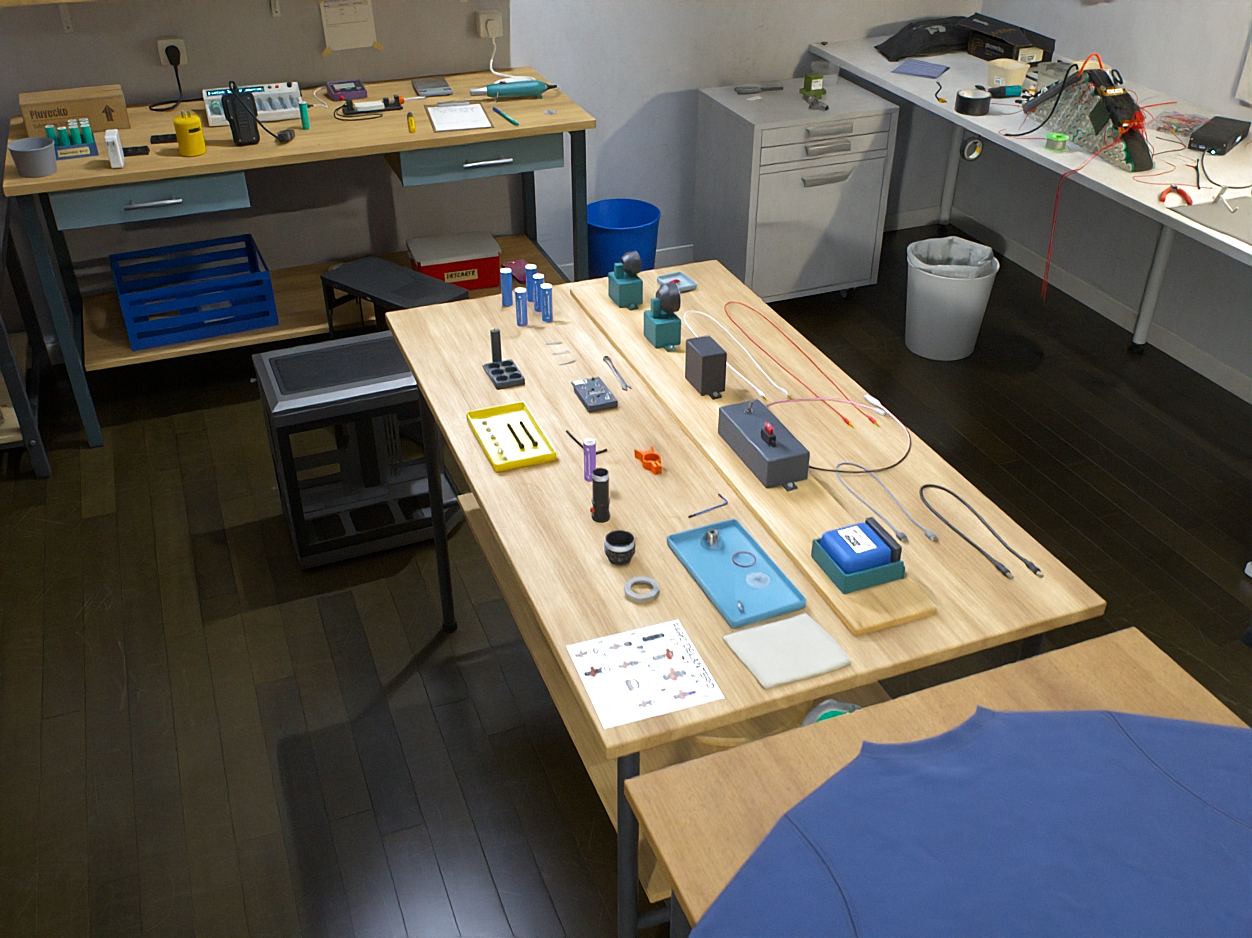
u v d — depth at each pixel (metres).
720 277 2.403
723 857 1.209
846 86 3.847
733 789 1.284
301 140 3.120
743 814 1.255
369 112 3.318
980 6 4.250
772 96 3.751
